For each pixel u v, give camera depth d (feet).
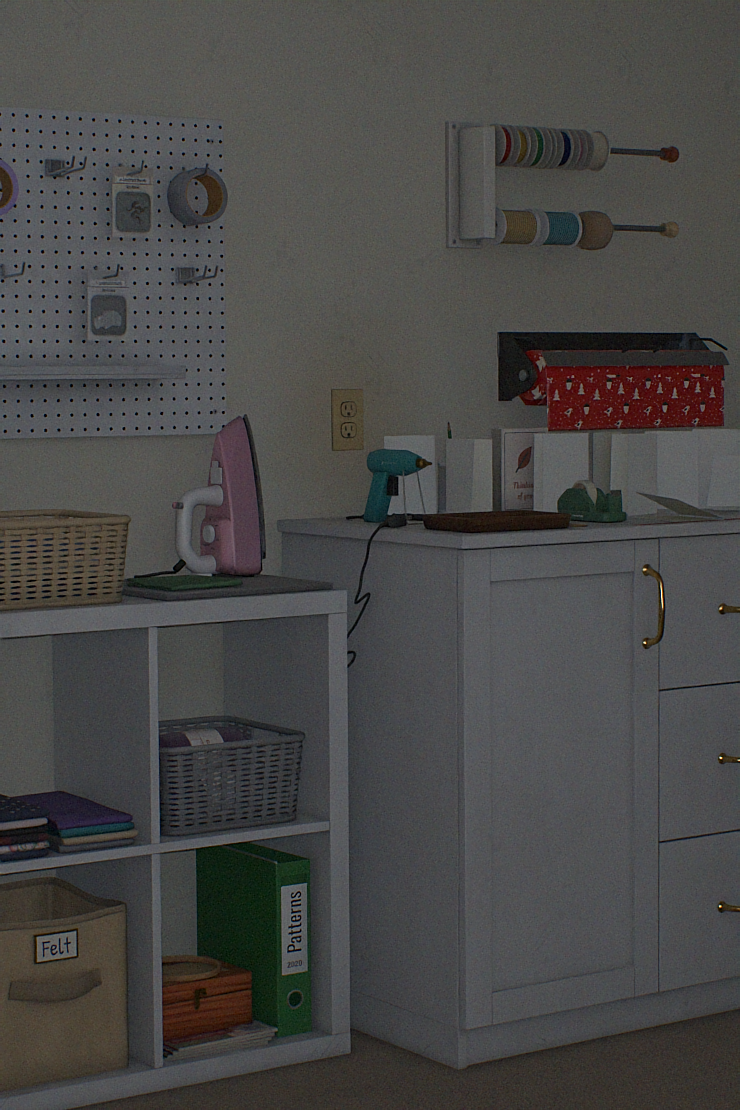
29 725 13.747
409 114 15.000
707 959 14.230
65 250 13.632
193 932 14.437
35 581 12.501
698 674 14.067
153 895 12.881
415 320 15.111
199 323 14.150
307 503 14.730
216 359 14.228
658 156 15.856
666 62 16.156
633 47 15.987
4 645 13.631
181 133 14.013
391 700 13.677
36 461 13.681
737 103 16.534
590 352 15.396
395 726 13.656
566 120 15.702
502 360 15.455
